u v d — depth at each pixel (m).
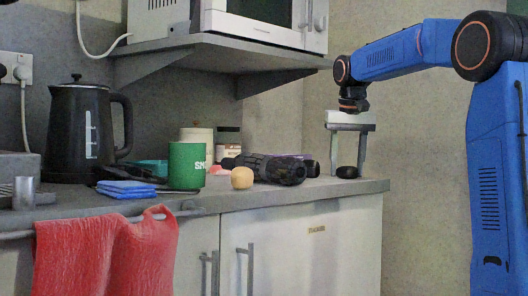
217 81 1.743
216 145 1.601
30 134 1.286
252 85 1.759
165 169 1.309
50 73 1.319
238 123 1.822
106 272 0.727
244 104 1.856
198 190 0.988
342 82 1.318
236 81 1.809
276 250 1.123
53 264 0.656
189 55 1.365
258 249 1.081
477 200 0.870
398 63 1.106
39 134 1.303
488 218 0.846
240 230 1.039
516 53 0.830
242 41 1.249
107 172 1.102
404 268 1.797
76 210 0.755
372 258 1.425
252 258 1.004
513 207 0.801
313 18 1.480
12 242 0.711
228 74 1.780
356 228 1.360
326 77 2.022
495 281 0.821
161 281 0.777
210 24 1.200
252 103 1.886
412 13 1.780
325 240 1.258
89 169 1.119
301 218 1.185
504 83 0.823
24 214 0.702
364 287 1.398
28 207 0.733
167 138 1.596
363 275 1.393
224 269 1.010
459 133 1.669
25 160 0.934
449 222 1.690
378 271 1.451
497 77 0.834
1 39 1.229
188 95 1.653
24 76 1.234
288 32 1.400
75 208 0.764
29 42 1.278
